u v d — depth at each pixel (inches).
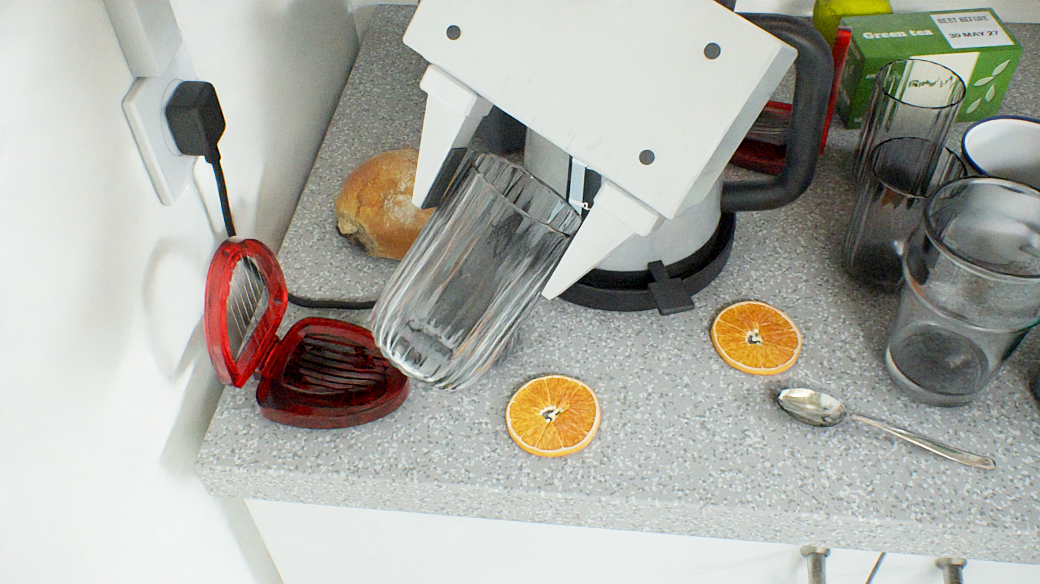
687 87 13.76
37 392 19.47
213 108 24.04
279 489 24.68
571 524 24.33
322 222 30.54
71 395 20.73
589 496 23.33
